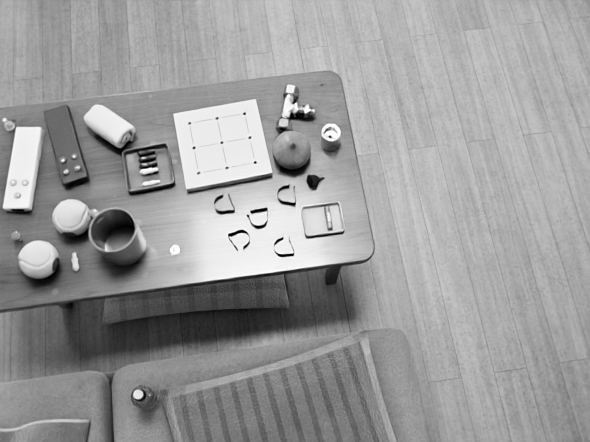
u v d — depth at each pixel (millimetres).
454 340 1421
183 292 1384
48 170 1218
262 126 1262
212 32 1697
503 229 1517
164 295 1384
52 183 1208
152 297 1384
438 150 1588
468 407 1370
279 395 1089
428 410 1366
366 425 1074
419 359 1404
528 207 1539
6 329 1407
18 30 1686
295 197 1196
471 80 1662
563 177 1569
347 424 1068
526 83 1663
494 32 1718
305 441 1069
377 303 1447
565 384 1392
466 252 1495
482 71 1673
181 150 1219
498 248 1500
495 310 1447
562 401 1379
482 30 1719
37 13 1706
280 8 1730
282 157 1185
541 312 1448
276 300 1404
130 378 1193
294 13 1725
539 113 1632
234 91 1289
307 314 1434
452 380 1390
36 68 1646
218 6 1727
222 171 1206
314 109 1250
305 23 1714
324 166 1234
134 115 1264
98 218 1096
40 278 1119
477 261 1487
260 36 1696
